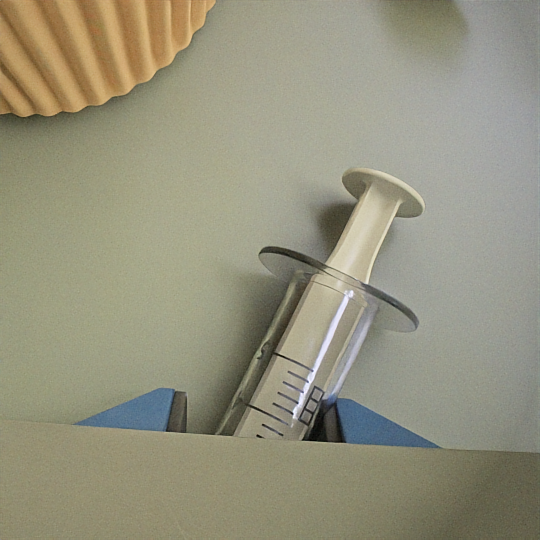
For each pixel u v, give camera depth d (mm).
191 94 155
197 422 140
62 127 157
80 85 144
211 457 71
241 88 154
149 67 147
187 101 155
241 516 62
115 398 143
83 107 152
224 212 148
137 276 148
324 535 60
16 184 155
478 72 148
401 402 136
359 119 149
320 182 147
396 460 70
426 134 147
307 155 149
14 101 145
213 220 148
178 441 74
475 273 139
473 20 151
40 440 74
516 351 135
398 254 142
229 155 151
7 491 66
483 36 150
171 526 61
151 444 73
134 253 149
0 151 157
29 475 68
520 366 134
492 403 134
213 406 140
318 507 63
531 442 131
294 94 152
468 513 62
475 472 68
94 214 152
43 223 153
